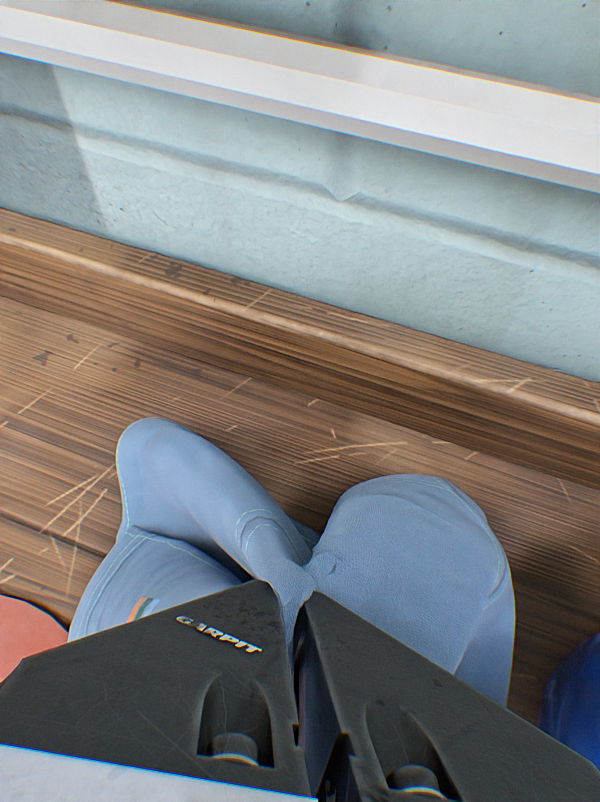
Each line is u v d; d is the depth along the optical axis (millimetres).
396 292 247
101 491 276
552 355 243
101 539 265
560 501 270
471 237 212
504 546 261
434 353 249
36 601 252
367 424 291
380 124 164
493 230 206
